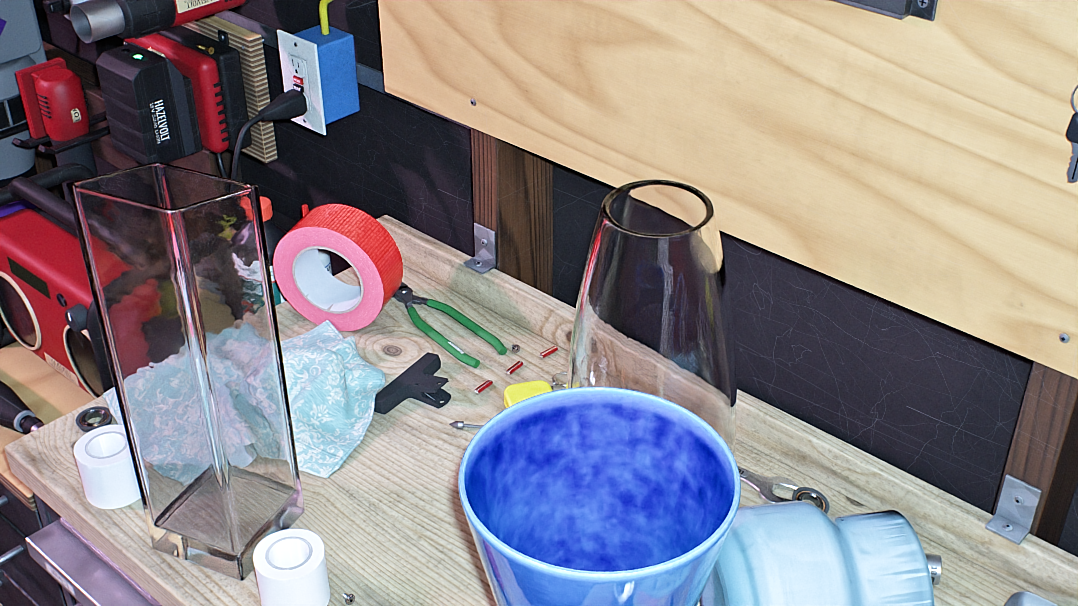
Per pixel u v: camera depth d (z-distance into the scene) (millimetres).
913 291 999
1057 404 967
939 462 1184
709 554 757
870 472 1100
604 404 876
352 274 1443
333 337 1334
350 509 1119
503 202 1332
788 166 1031
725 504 806
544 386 1239
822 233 1036
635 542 908
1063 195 879
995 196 915
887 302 1147
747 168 1061
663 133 1109
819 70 972
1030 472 1010
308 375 1225
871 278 1021
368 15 1484
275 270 1331
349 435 1199
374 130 1572
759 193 1064
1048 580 1018
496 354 1314
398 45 1308
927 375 1151
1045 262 910
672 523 880
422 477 1154
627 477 893
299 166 1725
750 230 1088
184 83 1494
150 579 1059
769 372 1285
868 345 1183
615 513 906
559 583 736
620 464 891
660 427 868
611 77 1123
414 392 1245
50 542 1194
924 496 1070
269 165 1777
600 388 872
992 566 1051
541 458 881
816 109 989
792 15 967
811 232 1043
